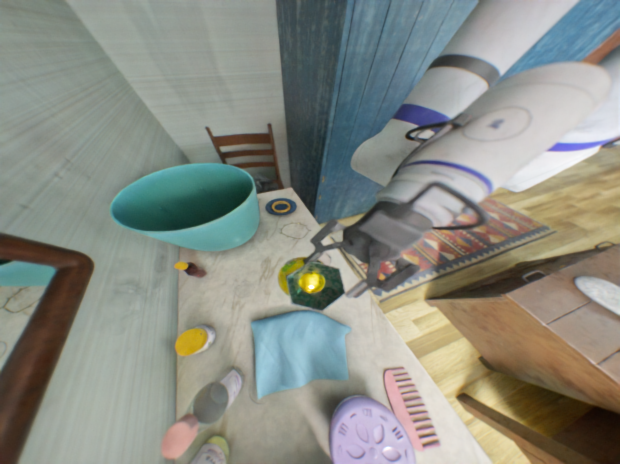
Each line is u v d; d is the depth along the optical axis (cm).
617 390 47.8
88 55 51.7
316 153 84.3
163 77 73.6
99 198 34.2
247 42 71.9
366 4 40.0
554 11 17.5
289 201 64.6
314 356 33.8
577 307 59.5
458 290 100.8
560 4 17.2
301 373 30.8
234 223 34.6
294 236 54.6
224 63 75.4
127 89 67.8
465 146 15.4
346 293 22.8
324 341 35.1
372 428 23.7
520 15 17.8
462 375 82.5
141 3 56.7
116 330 27.0
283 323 36.0
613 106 27.3
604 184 186.1
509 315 65.3
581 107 13.5
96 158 37.8
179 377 32.1
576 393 56.3
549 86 13.6
